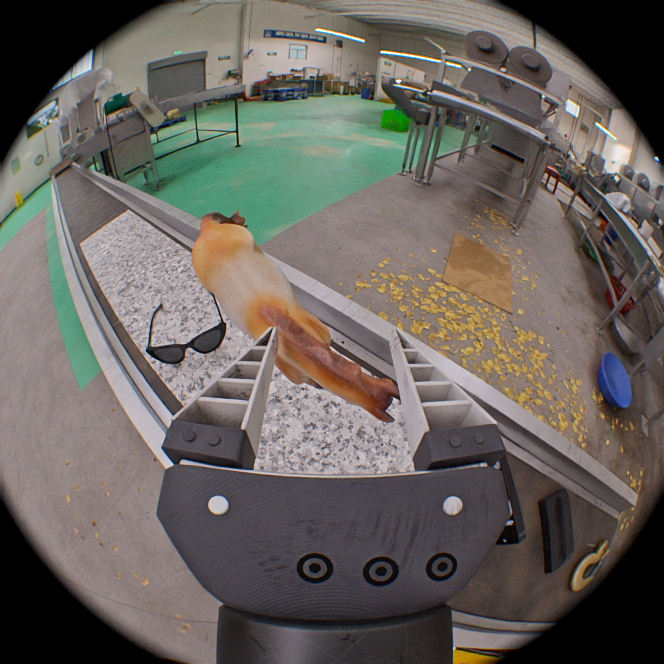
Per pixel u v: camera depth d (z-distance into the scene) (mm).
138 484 686
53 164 3930
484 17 3291
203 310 495
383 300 1273
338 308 454
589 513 257
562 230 2284
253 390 103
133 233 662
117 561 466
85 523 512
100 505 587
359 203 1853
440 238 1664
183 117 4982
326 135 3197
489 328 1218
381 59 6761
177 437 81
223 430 85
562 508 264
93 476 648
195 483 63
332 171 2235
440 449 80
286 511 59
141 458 747
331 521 57
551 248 1897
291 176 2115
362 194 1956
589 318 1377
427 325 1197
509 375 1063
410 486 65
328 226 1626
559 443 316
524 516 289
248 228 1576
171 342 446
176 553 565
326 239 1537
